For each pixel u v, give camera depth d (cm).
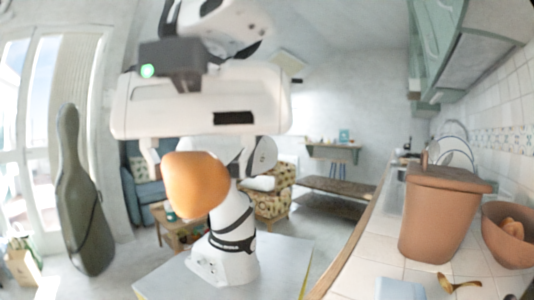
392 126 253.4
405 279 17.7
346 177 314.1
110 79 116.7
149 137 16.8
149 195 172.2
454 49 34.0
